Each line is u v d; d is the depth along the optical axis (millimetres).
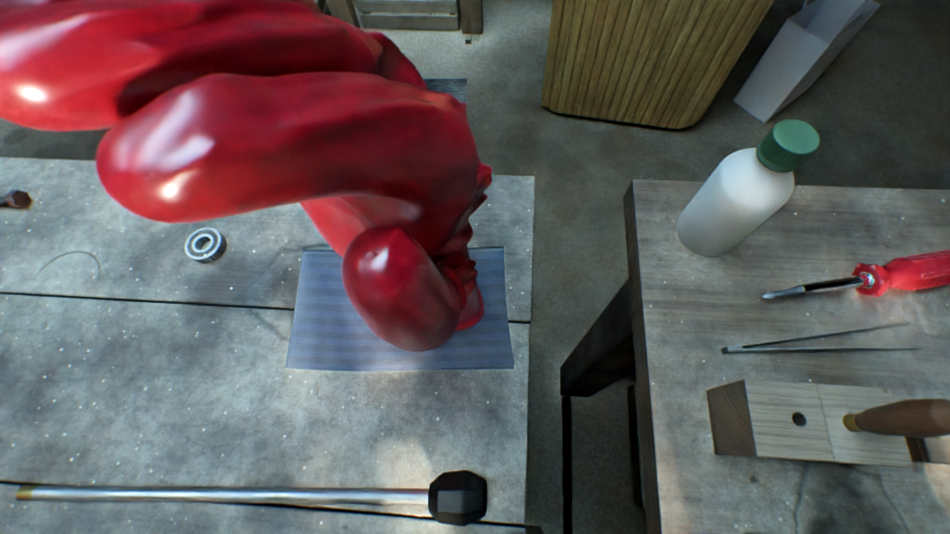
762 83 1431
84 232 430
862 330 358
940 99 1524
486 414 348
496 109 1576
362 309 124
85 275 411
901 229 400
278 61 104
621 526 1042
